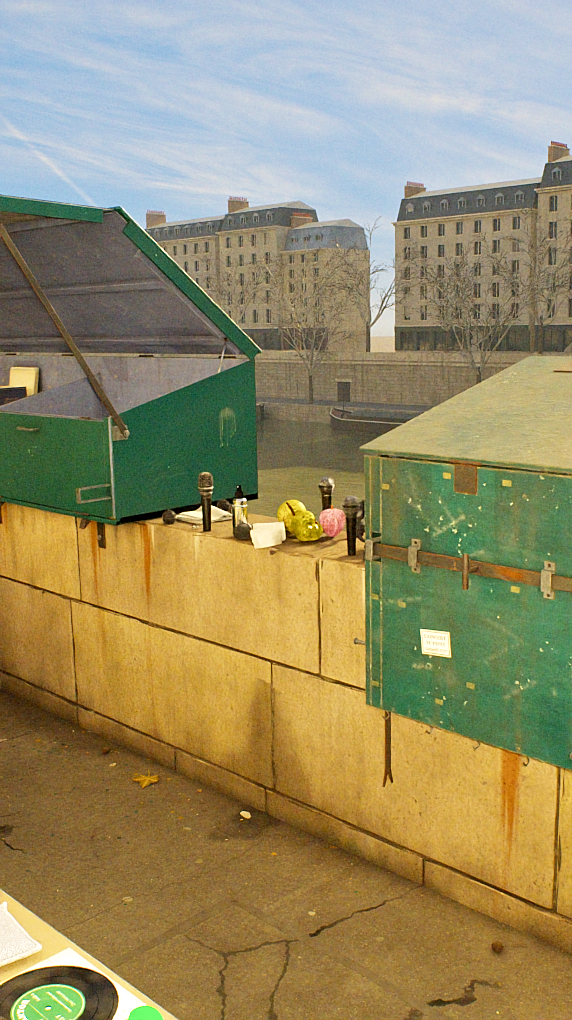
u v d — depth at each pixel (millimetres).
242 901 2772
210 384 3685
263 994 2382
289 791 3195
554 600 2172
